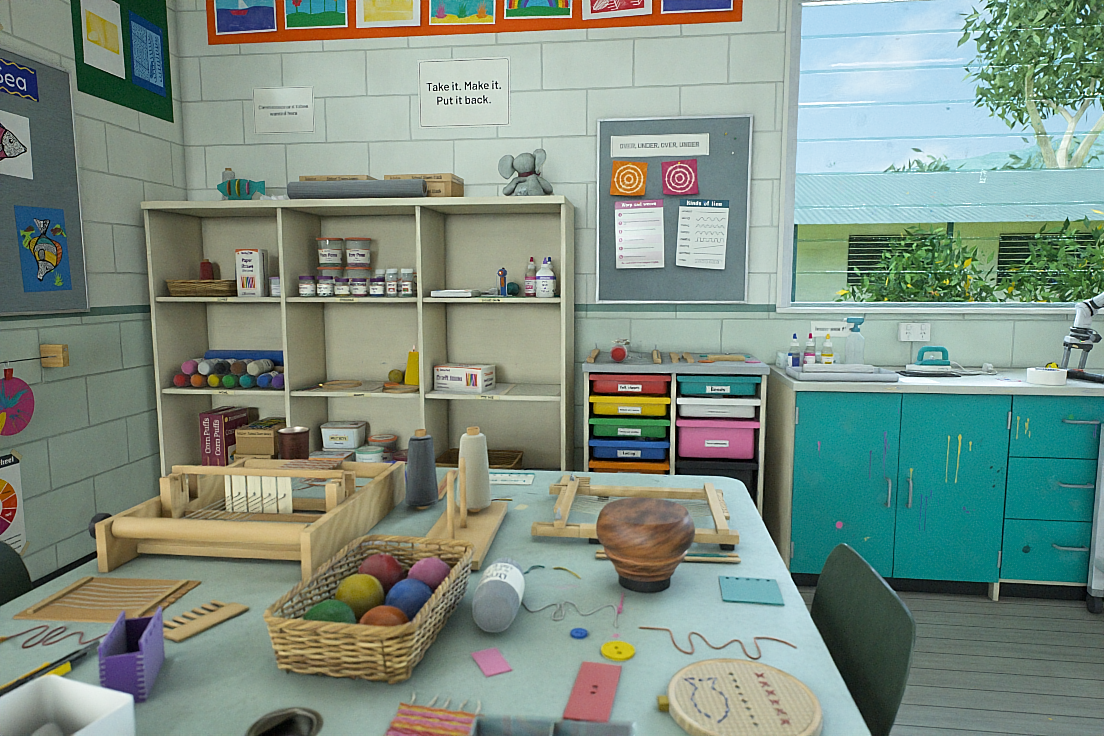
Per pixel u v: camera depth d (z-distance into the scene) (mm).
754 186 3065
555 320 3225
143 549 1259
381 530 1395
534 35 3107
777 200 3060
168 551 1254
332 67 3233
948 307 3102
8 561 1165
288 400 3035
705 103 3052
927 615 2502
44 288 2573
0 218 2397
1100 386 2484
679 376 2715
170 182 3266
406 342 3324
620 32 3062
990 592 2640
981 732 1856
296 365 3094
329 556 1212
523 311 3239
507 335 3261
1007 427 2526
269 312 3391
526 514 1490
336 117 3256
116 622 869
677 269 3132
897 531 2617
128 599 1086
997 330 3010
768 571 1196
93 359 2823
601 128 3104
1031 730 1866
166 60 3228
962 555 2598
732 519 1458
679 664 906
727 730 754
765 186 3060
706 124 3049
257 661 915
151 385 3156
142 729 778
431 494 1510
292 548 1237
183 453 3269
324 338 3363
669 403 2731
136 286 3056
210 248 3391
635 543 1068
